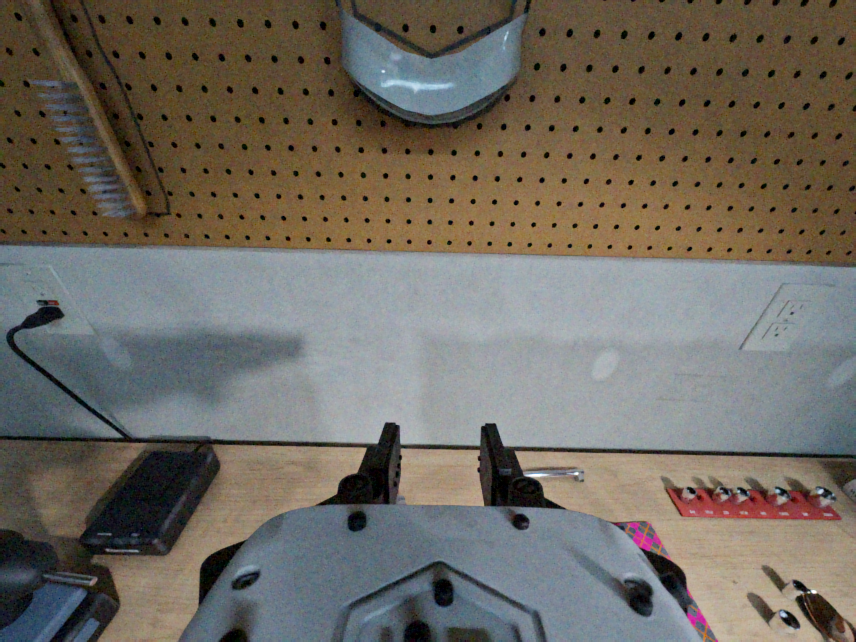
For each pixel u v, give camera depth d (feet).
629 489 1.932
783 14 1.008
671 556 1.645
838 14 1.007
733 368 1.873
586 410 2.069
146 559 1.581
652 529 1.739
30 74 1.104
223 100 1.140
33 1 0.907
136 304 1.675
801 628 1.425
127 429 2.205
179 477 1.759
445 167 1.249
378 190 1.296
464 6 1.004
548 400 2.024
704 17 1.014
